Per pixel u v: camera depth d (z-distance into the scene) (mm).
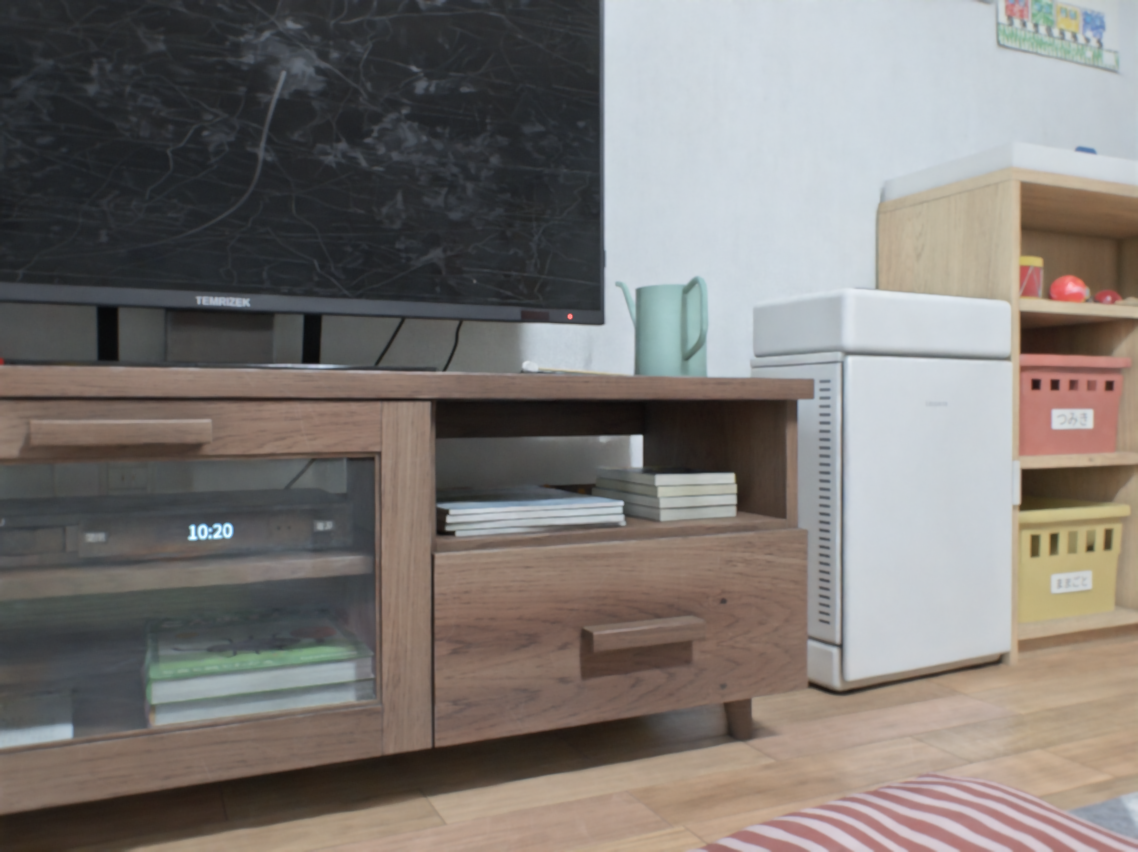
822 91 1804
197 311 1117
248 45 1117
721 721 1301
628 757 1167
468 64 1230
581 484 1491
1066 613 1675
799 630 1189
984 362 1525
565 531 1087
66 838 948
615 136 1621
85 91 1046
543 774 1113
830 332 1411
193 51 1091
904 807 842
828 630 1420
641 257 1644
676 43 1669
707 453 1369
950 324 1485
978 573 1523
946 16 1934
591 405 1493
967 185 1650
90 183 1049
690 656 1122
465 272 1232
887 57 1870
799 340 1470
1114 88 2151
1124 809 999
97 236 1052
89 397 885
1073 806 1020
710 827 970
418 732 984
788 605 1181
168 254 1083
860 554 1397
